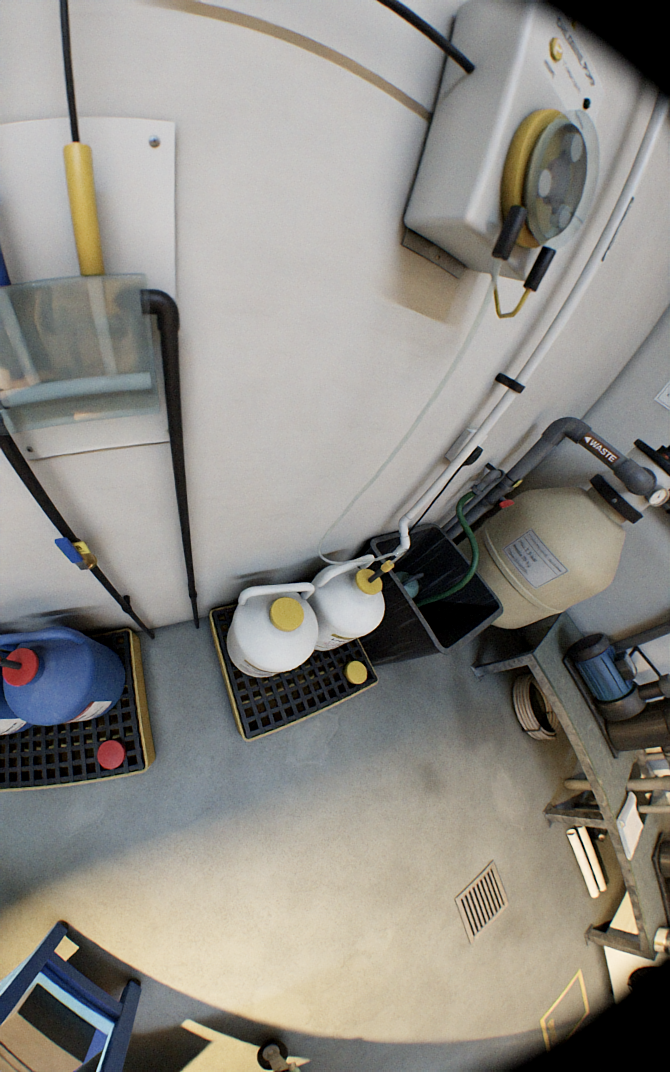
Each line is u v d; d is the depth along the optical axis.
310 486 0.453
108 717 0.576
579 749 0.379
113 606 0.629
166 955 0.246
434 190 0.100
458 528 0.800
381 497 0.573
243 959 0.250
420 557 0.919
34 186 0.079
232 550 0.564
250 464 0.366
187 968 0.224
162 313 0.155
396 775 0.596
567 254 0.142
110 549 0.430
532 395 0.399
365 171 0.108
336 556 0.818
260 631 0.508
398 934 0.259
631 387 0.377
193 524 0.444
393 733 0.687
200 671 0.798
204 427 0.293
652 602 0.385
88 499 0.326
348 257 0.170
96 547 0.414
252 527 0.510
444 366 0.297
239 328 0.210
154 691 0.739
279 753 0.648
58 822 0.446
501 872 0.313
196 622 0.820
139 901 0.343
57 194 0.089
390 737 0.678
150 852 0.438
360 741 0.673
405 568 1.000
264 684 0.682
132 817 0.494
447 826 0.465
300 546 0.658
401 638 0.659
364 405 0.328
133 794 0.536
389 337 0.247
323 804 0.550
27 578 0.422
